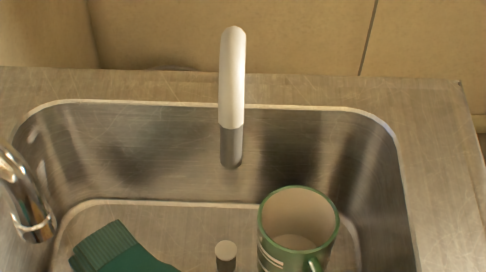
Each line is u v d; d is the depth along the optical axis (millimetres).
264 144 682
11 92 653
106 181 737
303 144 679
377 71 1618
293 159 697
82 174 726
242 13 1491
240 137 633
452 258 528
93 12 1506
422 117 632
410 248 546
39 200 405
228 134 623
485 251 533
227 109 597
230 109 596
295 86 660
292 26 1515
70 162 707
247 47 1572
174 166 713
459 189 575
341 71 1623
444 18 1479
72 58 1374
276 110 645
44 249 692
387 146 632
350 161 688
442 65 1593
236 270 700
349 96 651
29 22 1100
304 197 667
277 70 1629
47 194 700
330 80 664
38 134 657
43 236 425
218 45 1571
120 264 669
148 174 725
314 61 1599
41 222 417
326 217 663
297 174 715
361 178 691
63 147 688
